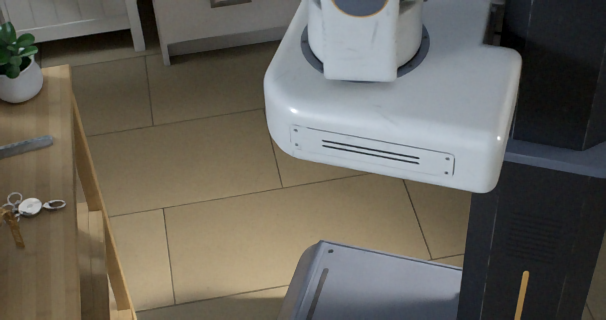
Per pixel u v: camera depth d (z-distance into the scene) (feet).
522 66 3.871
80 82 9.220
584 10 3.604
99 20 9.173
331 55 3.472
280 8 9.025
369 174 8.241
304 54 3.719
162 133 8.692
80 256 5.721
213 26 9.027
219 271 7.595
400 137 3.471
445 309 6.218
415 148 3.481
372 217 7.910
